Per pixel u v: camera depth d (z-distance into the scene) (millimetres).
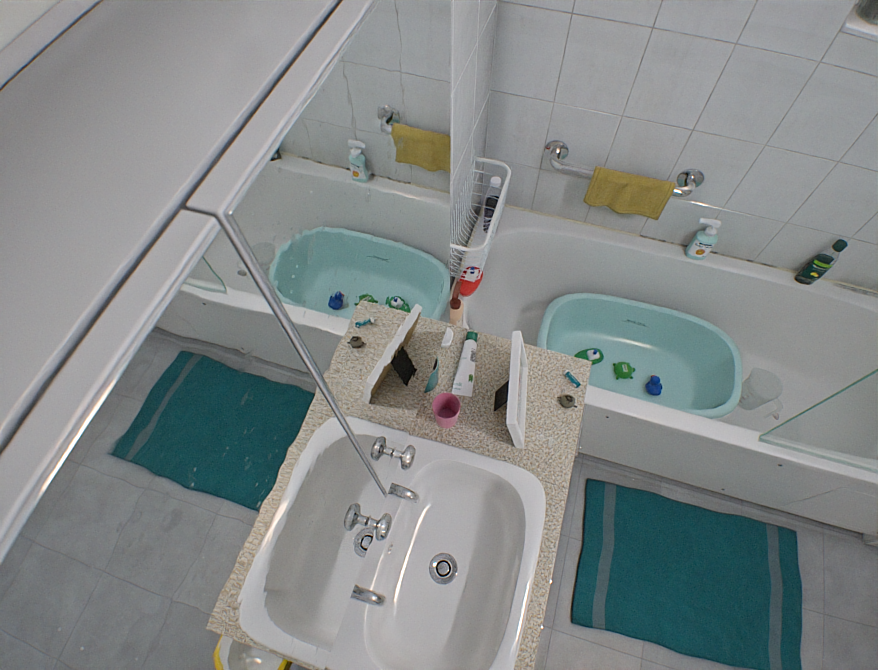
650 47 1225
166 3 267
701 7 1115
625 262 1810
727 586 1705
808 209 1475
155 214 192
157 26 256
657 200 1506
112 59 242
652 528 1801
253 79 233
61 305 171
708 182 1503
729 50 1174
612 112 1404
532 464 1082
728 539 1782
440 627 1048
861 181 1345
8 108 225
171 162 206
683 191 1465
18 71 247
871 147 1256
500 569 1091
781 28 1097
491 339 1233
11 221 190
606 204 1586
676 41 1194
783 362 1946
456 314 1450
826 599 1687
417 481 1085
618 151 1506
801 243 1588
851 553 1759
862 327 1688
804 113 1242
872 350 1718
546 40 1288
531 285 2024
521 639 923
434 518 1155
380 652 957
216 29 253
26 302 172
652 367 1964
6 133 216
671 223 1682
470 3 1009
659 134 1418
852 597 1688
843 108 1199
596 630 1649
